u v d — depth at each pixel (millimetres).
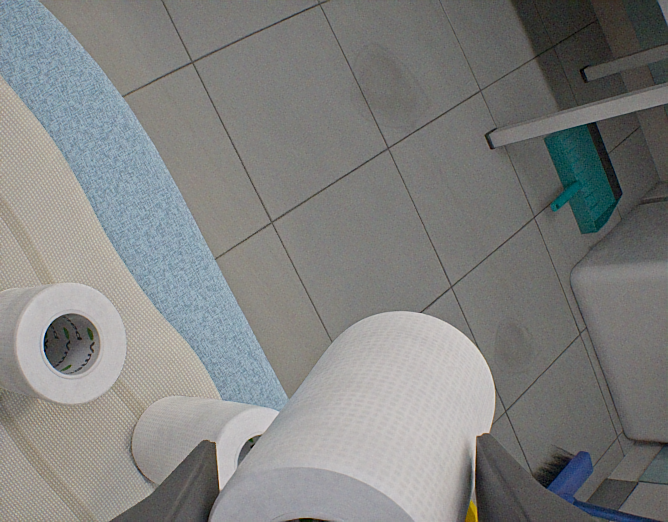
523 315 1847
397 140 1662
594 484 1978
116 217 393
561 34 1995
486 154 1806
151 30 1366
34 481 360
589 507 1662
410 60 1695
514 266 1838
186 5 1406
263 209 1477
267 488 144
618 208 2083
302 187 1526
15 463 356
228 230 1435
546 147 1927
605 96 2084
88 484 375
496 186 1818
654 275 1749
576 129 1993
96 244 384
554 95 1959
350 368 176
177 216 412
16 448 356
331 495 141
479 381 194
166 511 135
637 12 1992
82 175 384
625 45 2077
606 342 1947
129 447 389
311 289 1526
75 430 374
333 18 1588
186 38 1404
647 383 1911
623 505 1881
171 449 356
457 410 174
